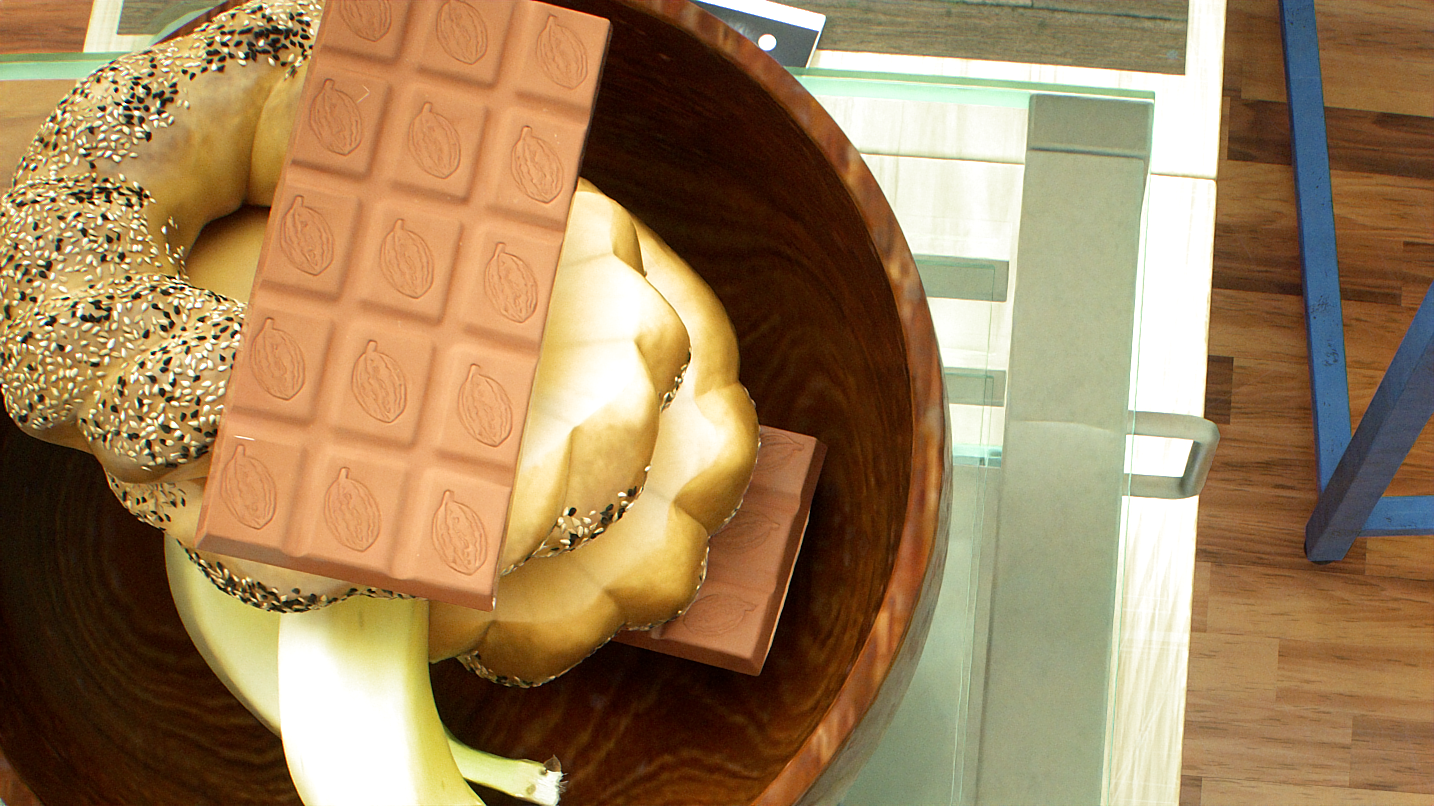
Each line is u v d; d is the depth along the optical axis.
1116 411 0.824
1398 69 2.436
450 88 0.615
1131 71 1.475
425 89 0.612
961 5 1.479
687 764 0.775
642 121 0.750
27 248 0.607
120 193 0.621
